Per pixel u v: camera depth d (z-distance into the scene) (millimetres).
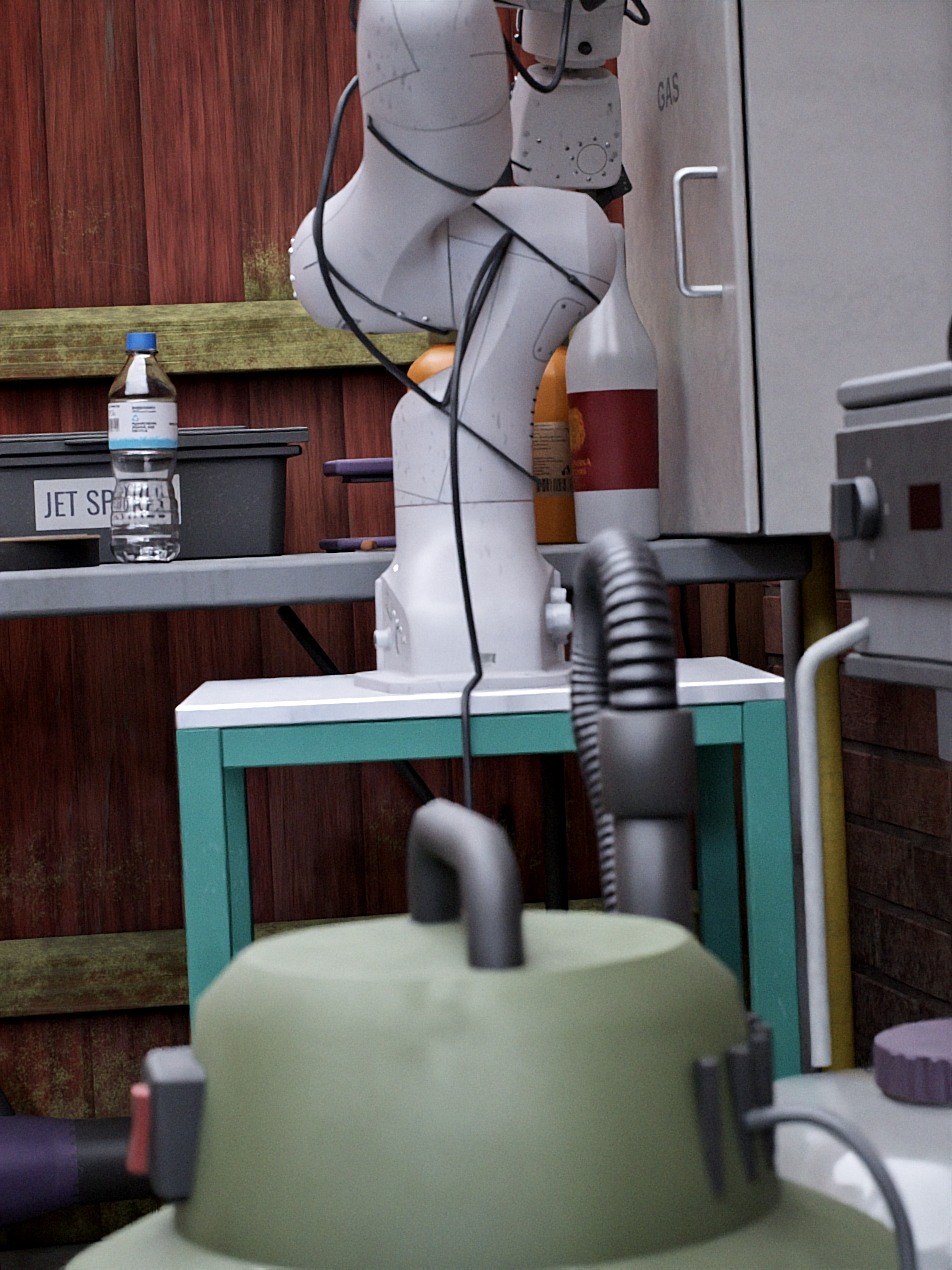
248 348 3220
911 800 2805
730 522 2544
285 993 1199
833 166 2498
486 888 1189
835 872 2833
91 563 2664
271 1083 1184
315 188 3281
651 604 1468
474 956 1190
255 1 3259
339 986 1186
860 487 1771
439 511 2324
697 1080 1193
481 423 2320
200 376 3263
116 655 3255
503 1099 1154
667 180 2696
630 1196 1164
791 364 2497
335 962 1226
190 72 3251
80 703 3246
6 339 3174
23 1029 3249
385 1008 1171
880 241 2507
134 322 3197
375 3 2127
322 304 2340
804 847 1824
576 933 1276
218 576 2548
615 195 2714
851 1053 2844
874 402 1796
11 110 3219
